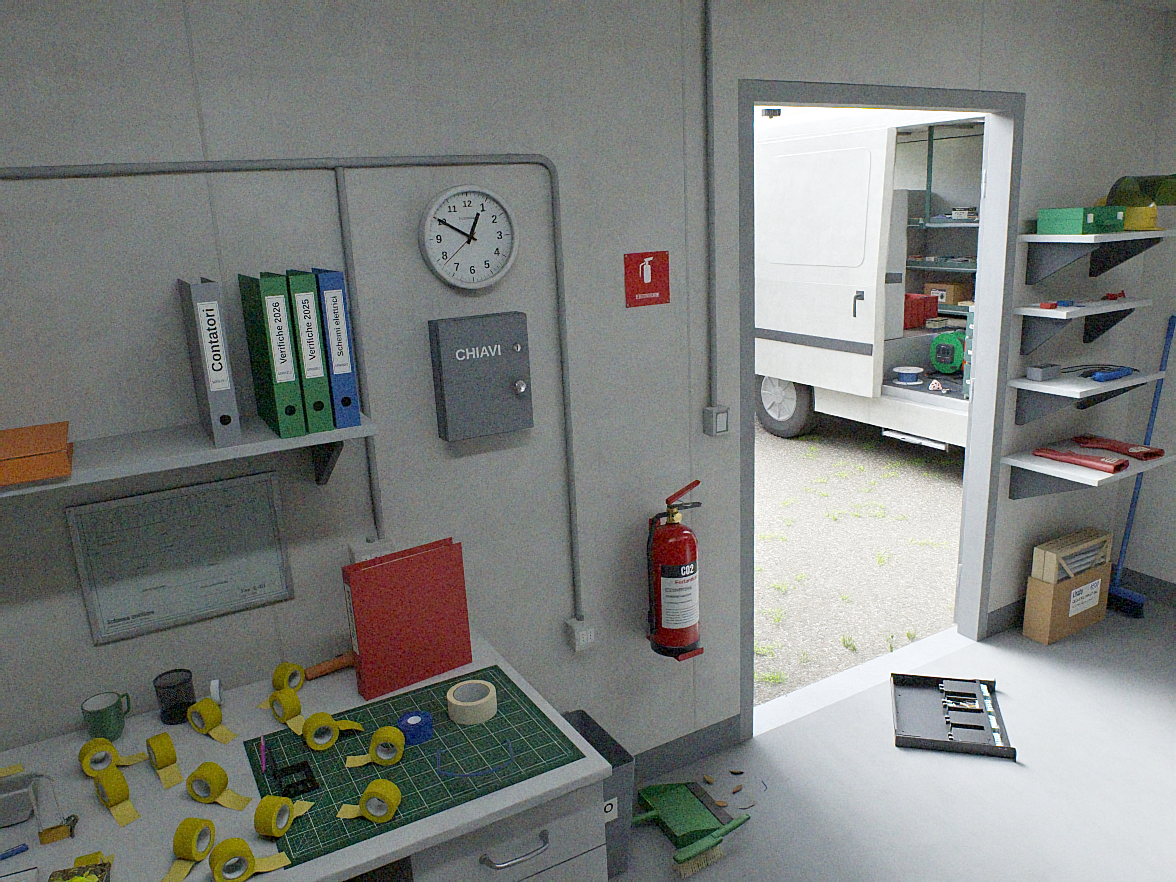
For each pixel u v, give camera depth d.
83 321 1.790
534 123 2.192
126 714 1.992
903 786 2.748
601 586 2.591
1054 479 3.323
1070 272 3.422
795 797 2.727
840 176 5.766
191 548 1.989
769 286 6.503
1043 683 3.278
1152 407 3.653
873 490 5.562
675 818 2.657
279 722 1.940
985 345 3.343
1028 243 3.251
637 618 2.684
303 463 2.080
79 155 1.726
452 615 2.108
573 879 1.777
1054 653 3.487
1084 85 3.237
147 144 1.782
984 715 3.029
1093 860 2.386
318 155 1.954
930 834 2.531
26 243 1.712
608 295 2.400
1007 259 3.211
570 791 1.698
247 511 2.035
